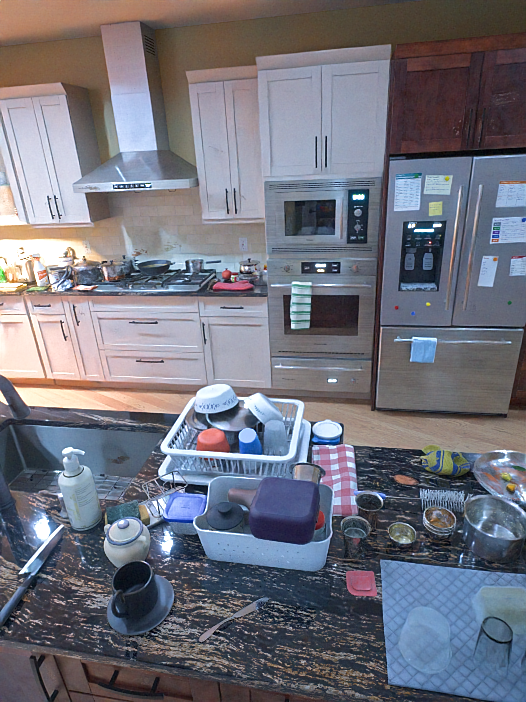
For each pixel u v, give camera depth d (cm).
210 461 139.5
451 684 82.6
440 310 294.0
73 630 96.7
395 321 302.4
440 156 295.7
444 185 263.5
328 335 328.1
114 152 365.2
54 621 98.8
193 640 93.4
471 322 293.7
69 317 366.0
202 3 275.0
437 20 293.8
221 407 148.1
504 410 314.8
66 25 304.2
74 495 117.6
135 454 176.3
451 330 298.2
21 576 110.1
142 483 139.6
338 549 112.9
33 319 373.0
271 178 294.9
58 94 324.7
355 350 329.2
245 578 106.5
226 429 139.6
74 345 376.5
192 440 152.5
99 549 116.6
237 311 337.7
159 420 172.9
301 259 309.8
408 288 290.8
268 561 108.2
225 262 386.4
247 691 92.1
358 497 118.2
